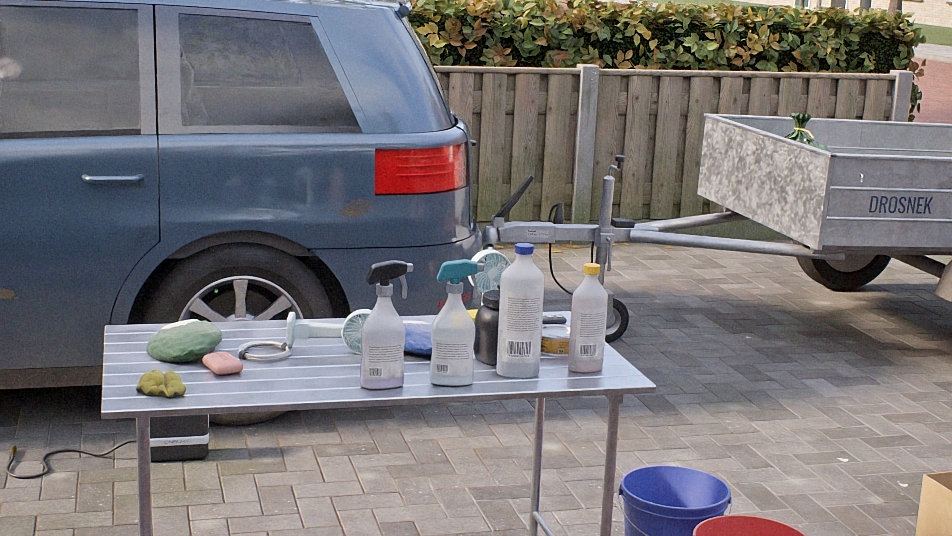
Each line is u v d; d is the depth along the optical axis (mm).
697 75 7446
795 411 4916
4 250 4143
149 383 2682
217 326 3173
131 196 4220
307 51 5867
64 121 5703
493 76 7159
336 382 2812
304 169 4352
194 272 4330
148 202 4236
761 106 7597
